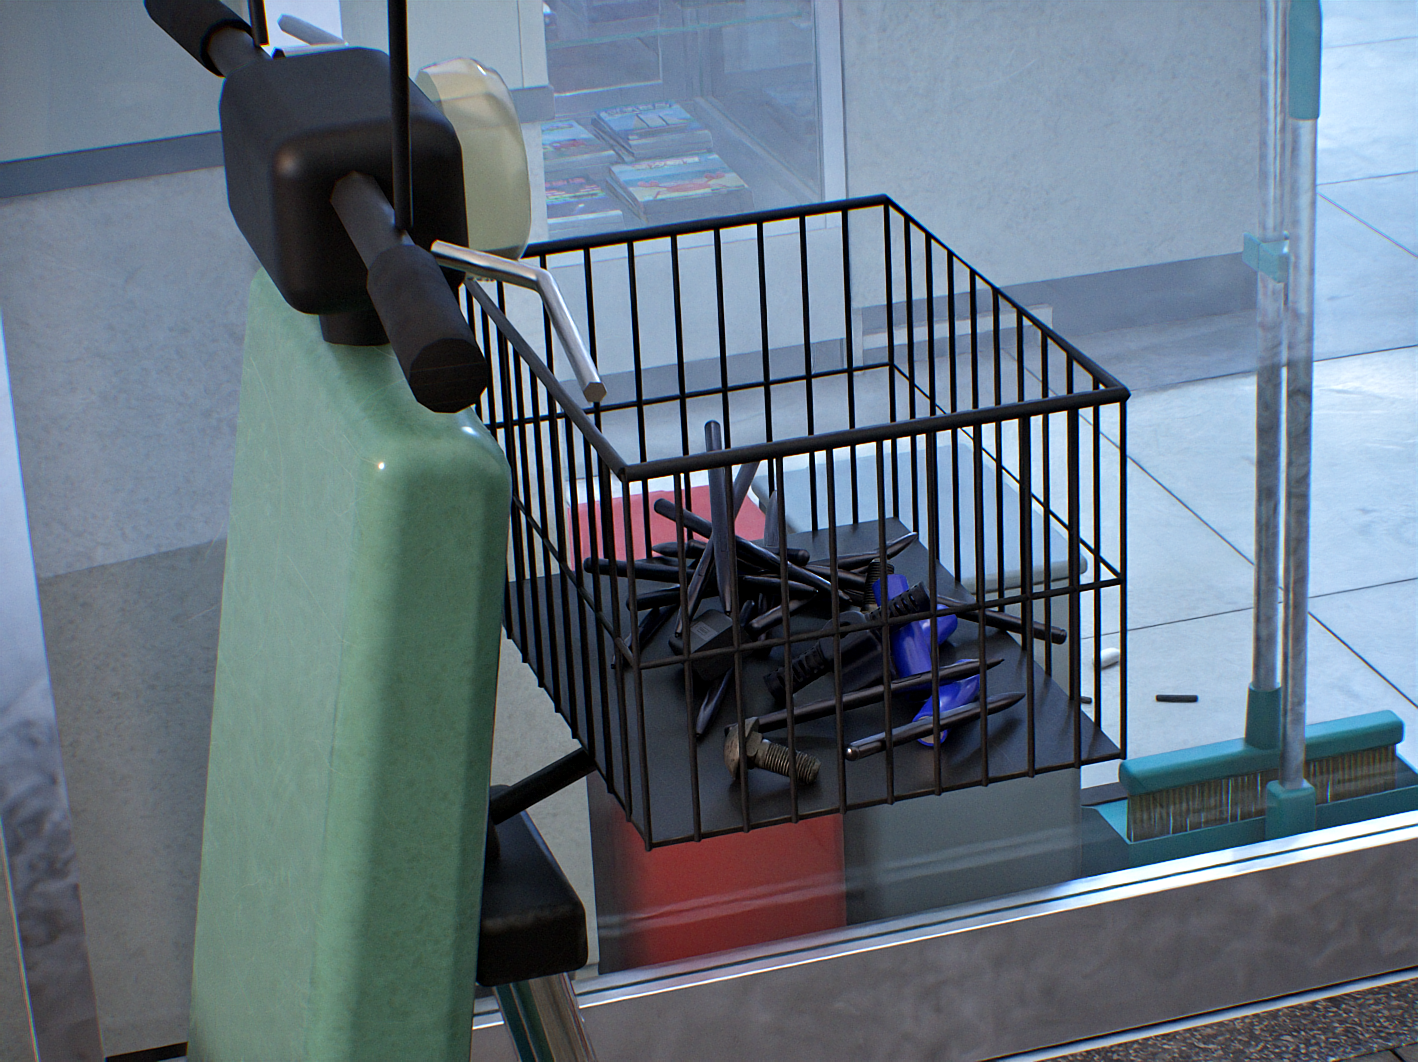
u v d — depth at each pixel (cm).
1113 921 283.8
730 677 184.2
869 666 180.3
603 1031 272.8
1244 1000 291.1
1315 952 291.5
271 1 232.8
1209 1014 291.0
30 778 254.1
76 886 258.7
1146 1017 288.6
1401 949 294.2
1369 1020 289.7
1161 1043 288.0
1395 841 289.6
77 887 258.7
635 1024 273.5
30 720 252.3
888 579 183.1
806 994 277.3
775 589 188.0
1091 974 285.2
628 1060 274.6
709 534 192.1
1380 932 292.8
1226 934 287.8
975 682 181.1
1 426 243.0
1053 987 284.5
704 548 191.5
